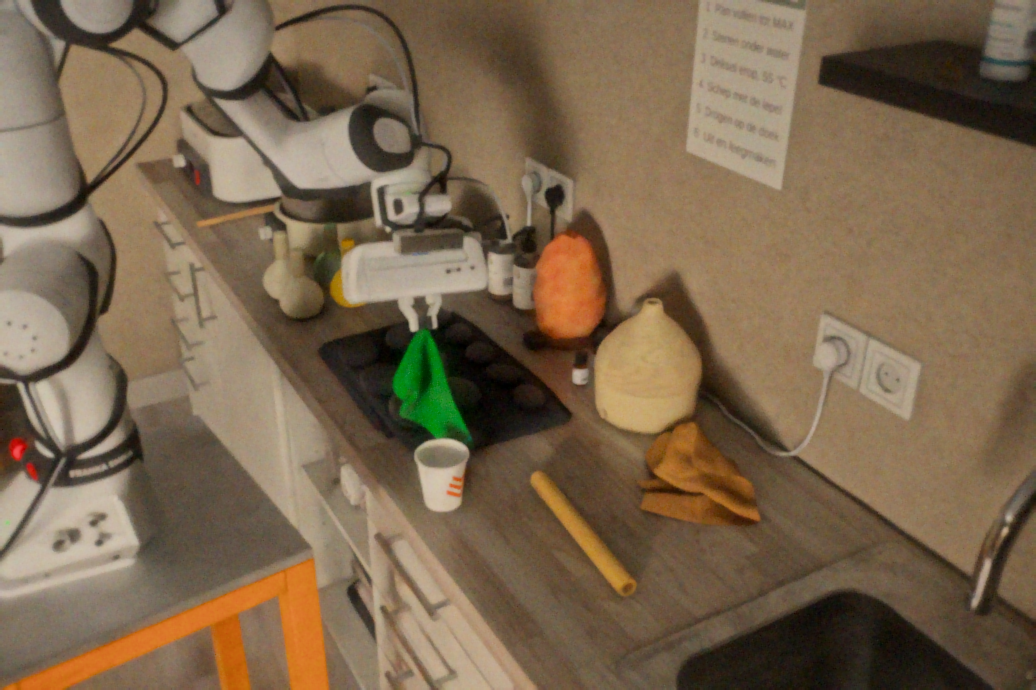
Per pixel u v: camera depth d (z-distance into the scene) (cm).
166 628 116.7
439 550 130.2
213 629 168.3
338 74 282.1
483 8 201.6
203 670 231.0
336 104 289.2
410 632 160.4
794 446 150.3
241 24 109.5
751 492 137.1
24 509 117.7
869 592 123.5
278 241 191.6
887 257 126.6
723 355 160.1
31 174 101.8
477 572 126.5
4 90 97.7
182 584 118.9
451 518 136.1
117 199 301.9
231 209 240.0
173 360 332.4
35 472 116.2
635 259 175.4
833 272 135.2
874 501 138.5
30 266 104.6
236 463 140.9
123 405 119.1
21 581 117.9
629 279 178.5
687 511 136.0
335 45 278.9
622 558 129.0
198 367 280.3
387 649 175.0
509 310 192.6
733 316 155.7
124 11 96.9
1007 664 113.1
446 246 131.5
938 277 120.5
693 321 164.9
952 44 110.6
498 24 197.9
